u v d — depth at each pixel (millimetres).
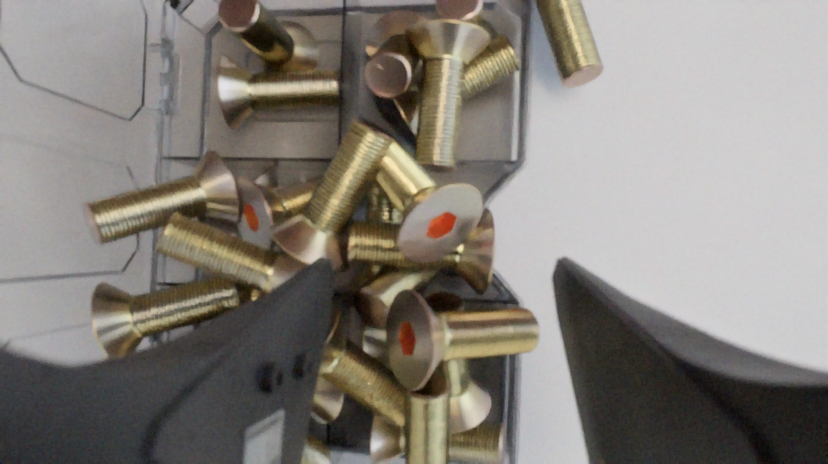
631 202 215
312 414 201
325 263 148
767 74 207
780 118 206
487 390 210
